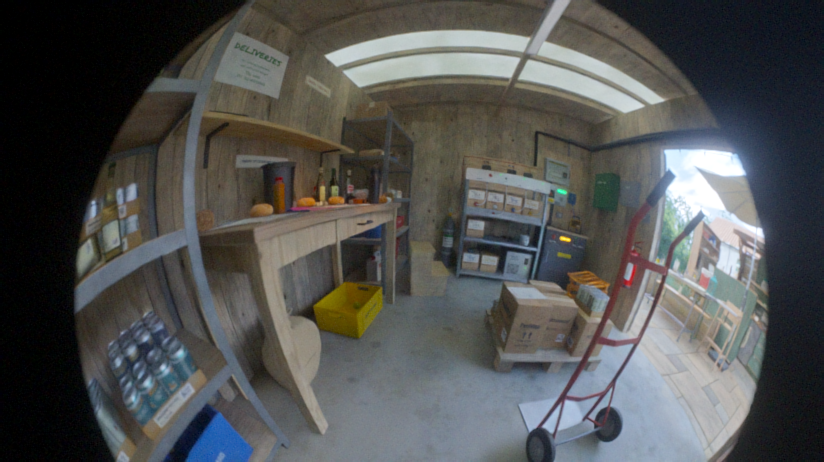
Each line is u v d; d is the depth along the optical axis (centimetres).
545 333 120.5
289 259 54.2
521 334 112.3
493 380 114.5
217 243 38.4
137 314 26.6
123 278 19.1
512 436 80.5
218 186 57.9
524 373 119.0
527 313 106.4
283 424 75.6
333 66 91.0
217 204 60.9
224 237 37.3
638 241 136.3
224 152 53.0
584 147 186.4
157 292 36.9
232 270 46.8
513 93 158.7
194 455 23.7
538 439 65.0
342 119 138.6
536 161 213.9
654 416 66.1
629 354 60.1
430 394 104.8
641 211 32.3
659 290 46.5
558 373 117.1
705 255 148.2
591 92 100.7
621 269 42.7
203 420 42.9
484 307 195.5
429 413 93.8
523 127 201.3
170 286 43.5
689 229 28.5
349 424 83.8
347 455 69.4
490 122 206.9
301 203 95.9
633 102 73.5
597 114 139.6
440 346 141.7
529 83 127.3
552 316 115.0
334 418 85.3
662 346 130.9
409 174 255.0
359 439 77.5
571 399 64.7
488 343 146.6
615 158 146.1
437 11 43.0
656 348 129.6
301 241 58.4
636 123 87.3
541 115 186.3
